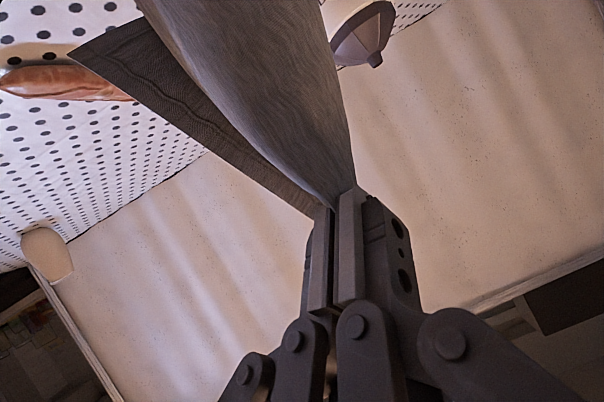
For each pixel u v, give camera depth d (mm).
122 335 1039
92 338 1045
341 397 55
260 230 920
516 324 1676
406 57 801
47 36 304
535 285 821
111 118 494
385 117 846
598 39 742
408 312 59
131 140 596
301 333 69
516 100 794
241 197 913
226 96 90
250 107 87
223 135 116
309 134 87
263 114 86
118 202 899
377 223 78
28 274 1333
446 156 829
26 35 290
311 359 64
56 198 659
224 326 977
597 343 1533
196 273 961
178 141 718
